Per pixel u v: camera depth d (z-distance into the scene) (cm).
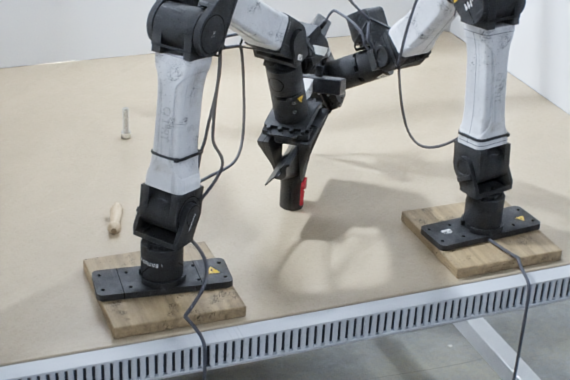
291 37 173.8
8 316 160.8
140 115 225.2
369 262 179.3
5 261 173.9
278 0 261.8
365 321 167.3
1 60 243.3
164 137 158.0
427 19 182.6
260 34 167.4
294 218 190.8
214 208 192.5
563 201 201.4
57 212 188.5
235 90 238.9
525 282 176.8
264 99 235.4
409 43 187.1
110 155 208.6
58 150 209.4
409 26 186.5
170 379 288.5
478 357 303.7
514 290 176.0
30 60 245.8
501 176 183.8
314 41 183.5
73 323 160.2
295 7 264.2
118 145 212.5
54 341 156.1
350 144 218.0
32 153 207.7
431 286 173.9
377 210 194.8
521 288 176.4
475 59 175.1
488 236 183.0
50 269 172.6
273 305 167.1
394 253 182.2
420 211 191.4
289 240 184.2
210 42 152.8
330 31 270.5
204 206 193.0
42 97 230.9
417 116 231.7
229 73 247.3
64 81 238.9
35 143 211.5
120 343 156.6
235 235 184.8
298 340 164.5
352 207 195.3
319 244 183.6
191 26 150.8
